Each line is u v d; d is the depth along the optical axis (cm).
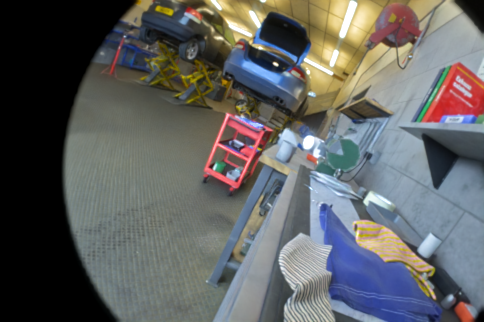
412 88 134.3
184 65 941.4
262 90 388.3
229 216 191.9
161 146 251.0
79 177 129.8
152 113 347.8
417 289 29.8
